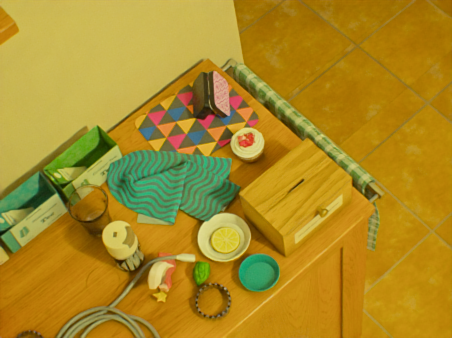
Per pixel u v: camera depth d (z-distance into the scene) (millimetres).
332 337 2234
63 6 1579
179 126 1872
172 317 1668
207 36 1939
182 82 1930
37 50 1608
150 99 1950
